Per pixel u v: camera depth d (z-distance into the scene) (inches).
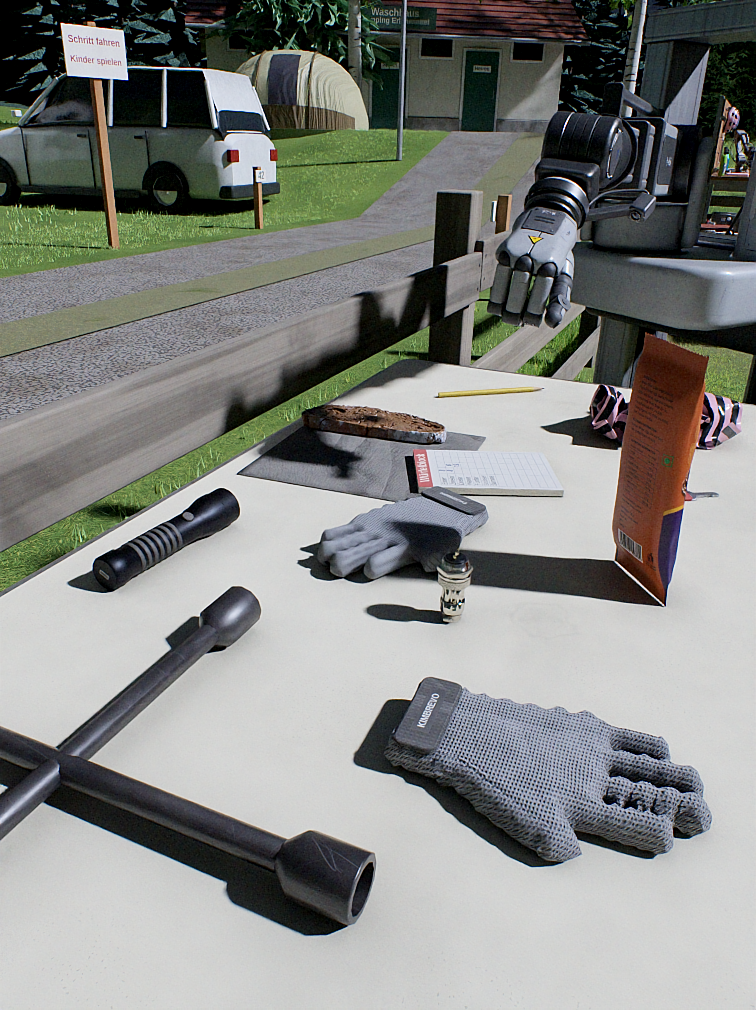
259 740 18.44
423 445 36.39
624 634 22.79
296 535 27.99
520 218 31.22
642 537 23.99
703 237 54.93
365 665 21.16
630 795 16.34
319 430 37.90
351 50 657.78
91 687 20.06
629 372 63.50
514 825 15.72
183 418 36.79
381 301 55.05
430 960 13.58
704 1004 13.00
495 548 27.43
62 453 30.21
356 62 660.76
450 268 66.94
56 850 15.49
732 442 37.89
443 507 28.52
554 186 30.86
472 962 13.57
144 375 33.89
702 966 13.60
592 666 21.35
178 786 17.08
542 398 43.73
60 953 13.55
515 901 14.68
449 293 67.97
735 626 23.30
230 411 40.30
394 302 57.21
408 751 17.32
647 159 39.20
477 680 20.68
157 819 15.39
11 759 16.80
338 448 35.82
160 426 35.34
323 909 13.77
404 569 25.95
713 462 35.42
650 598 24.63
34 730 18.57
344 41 822.39
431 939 13.94
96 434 31.71
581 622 23.31
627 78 844.69
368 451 35.58
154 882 14.88
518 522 29.36
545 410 41.77
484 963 13.56
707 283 44.01
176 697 19.78
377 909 14.46
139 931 13.95
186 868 15.18
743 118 510.46
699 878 15.23
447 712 18.19
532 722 18.04
